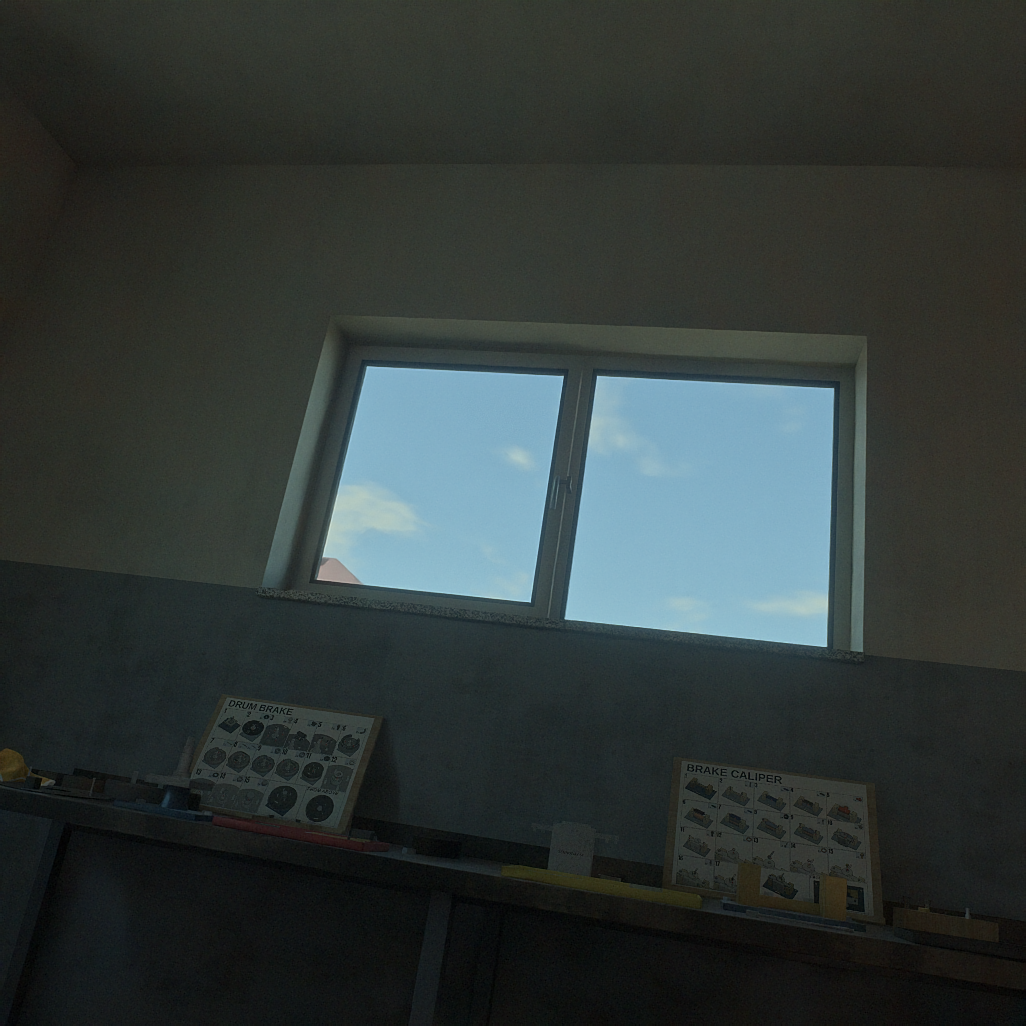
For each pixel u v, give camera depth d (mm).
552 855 1831
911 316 2444
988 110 2390
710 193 2706
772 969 1928
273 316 2812
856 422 2505
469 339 2791
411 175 2931
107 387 2820
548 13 2321
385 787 2213
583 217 2752
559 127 2696
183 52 2631
